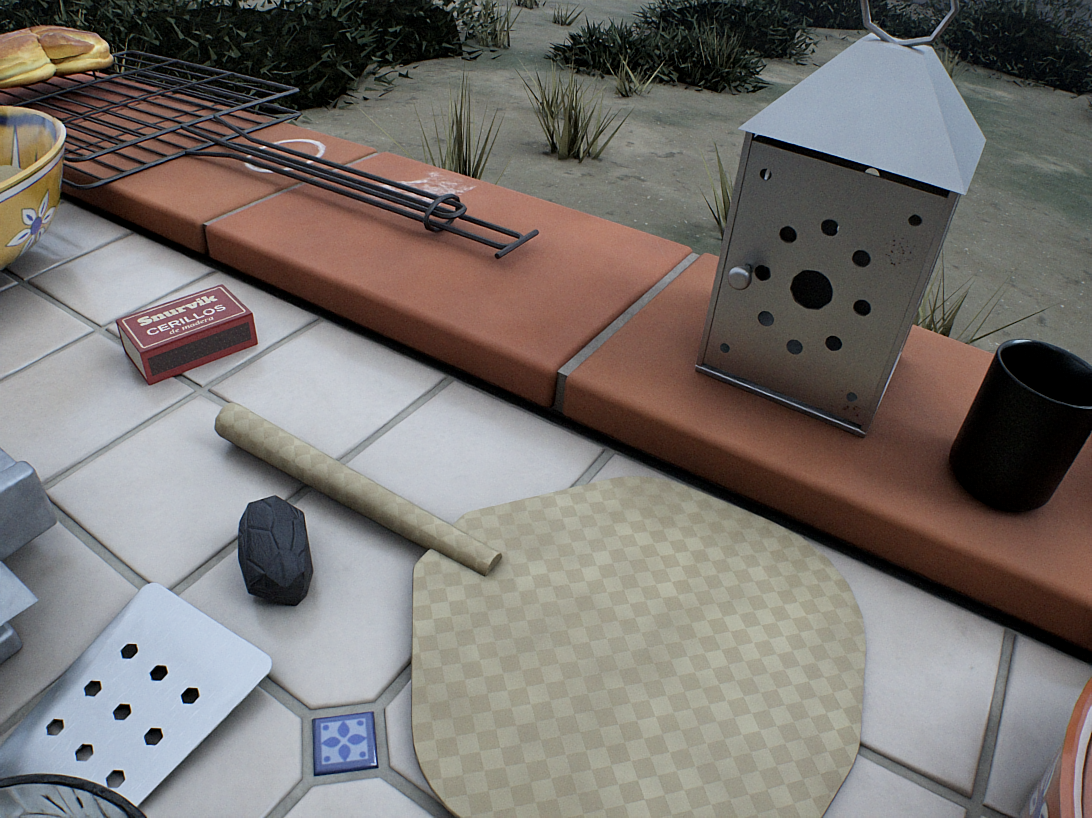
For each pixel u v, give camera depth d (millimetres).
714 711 295
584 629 321
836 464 381
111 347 470
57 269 544
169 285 534
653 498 386
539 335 456
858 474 376
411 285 493
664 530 370
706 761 278
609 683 302
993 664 323
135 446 400
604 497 384
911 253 339
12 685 283
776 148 350
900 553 361
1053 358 354
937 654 327
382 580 344
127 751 263
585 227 578
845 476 374
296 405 437
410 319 472
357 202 590
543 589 336
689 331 471
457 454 414
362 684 301
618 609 331
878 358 373
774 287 386
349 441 416
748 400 419
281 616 324
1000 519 355
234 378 453
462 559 342
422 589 330
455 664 303
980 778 282
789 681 308
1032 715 302
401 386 458
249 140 641
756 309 397
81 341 473
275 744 277
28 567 330
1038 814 232
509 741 279
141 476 383
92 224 605
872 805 271
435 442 420
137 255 567
